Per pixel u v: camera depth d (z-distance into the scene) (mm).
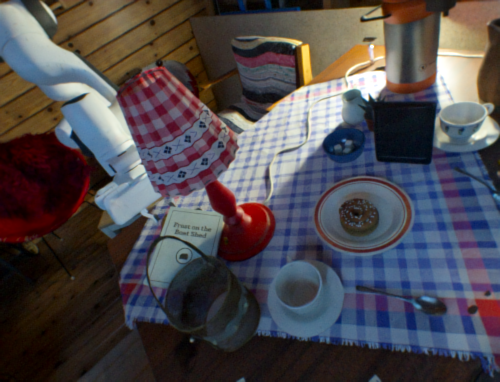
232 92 2441
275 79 1364
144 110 398
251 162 851
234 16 1854
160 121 405
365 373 413
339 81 982
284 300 495
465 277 448
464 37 916
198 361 511
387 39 739
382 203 586
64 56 676
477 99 695
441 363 390
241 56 1514
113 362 910
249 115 1510
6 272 2270
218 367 492
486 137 593
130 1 2127
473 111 614
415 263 489
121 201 643
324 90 977
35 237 1703
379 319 452
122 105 403
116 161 578
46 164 1958
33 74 661
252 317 495
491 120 615
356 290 494
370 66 976
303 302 500
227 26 1980
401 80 782
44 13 746
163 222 698
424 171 609
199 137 434
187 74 1963
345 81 967
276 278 495
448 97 735
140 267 722
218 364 495
